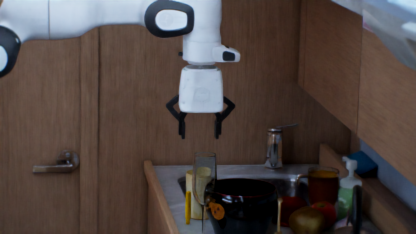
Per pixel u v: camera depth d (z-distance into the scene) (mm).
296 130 3760
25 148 3659
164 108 3690
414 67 1645
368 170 3505
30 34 2783
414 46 1570
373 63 2908
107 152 3694
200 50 2827
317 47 3469
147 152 3711
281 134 3684
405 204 3248
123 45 3634
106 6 2889
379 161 3498
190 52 2836
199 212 3179
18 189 3682
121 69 3648
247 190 3156
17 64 3604
